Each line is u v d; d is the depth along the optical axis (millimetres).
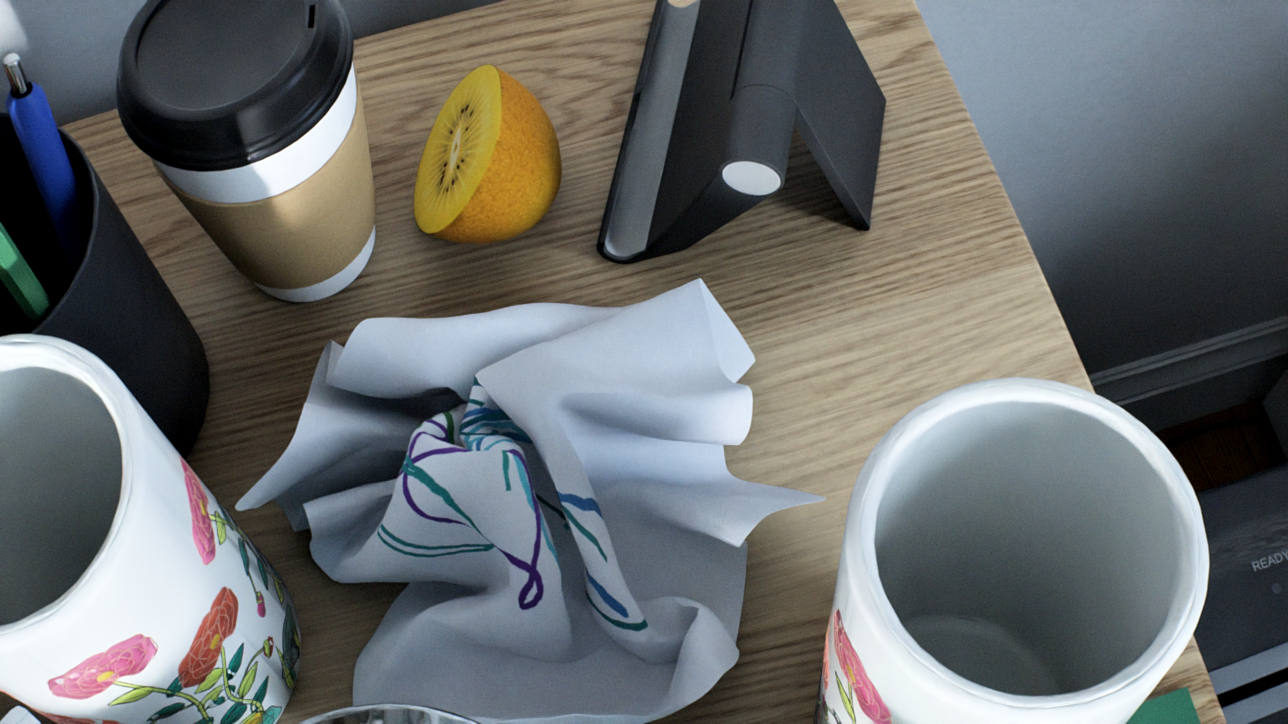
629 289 439
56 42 487
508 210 418
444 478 347
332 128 368
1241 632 698
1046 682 370
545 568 353
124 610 281
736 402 372
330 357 399
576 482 363
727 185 393
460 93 439
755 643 390
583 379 362
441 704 383
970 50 660
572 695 384
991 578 357
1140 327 1029
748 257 443
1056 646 359
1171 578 269
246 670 349
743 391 373
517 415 358
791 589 397
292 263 407
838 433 417
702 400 369
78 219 355
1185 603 256
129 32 356
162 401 390
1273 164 854
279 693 376
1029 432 292
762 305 436
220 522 332
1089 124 750
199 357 418
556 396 355
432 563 365
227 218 377
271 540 407
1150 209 861
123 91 349
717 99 416
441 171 431
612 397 361
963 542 341
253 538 407
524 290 440
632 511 390
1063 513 314
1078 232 861
